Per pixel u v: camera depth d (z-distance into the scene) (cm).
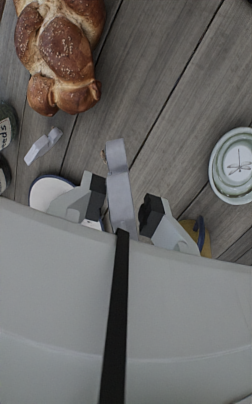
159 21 18.4
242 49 16.6
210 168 22.6
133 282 5.5
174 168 26.8
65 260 5.2
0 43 25.1
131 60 21.8
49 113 24.3
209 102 21.1
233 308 5.9
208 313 5.5
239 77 18.3
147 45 20.3
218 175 23.8
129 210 8.9
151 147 26.5
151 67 21.5
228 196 23.9
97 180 10.4
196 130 23.3
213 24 16.6
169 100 22.7
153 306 5.1
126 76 23.0
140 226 11.4
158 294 5.5
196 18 16.9
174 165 26.6
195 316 5.3
